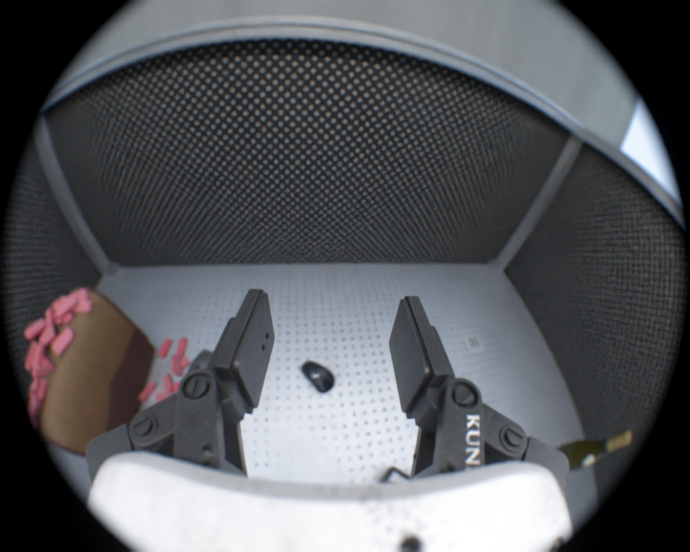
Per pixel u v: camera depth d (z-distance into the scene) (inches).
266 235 26.69
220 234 25.47
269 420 17.90
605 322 17.30
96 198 17.74
